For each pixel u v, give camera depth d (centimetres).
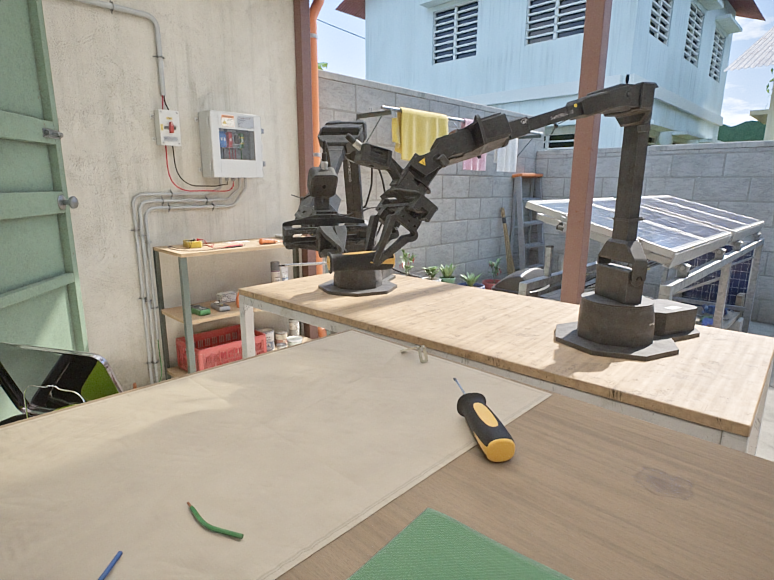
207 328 281.7
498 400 64.5
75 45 215.6
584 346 84.7
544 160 522.3
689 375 74.5
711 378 73.4
